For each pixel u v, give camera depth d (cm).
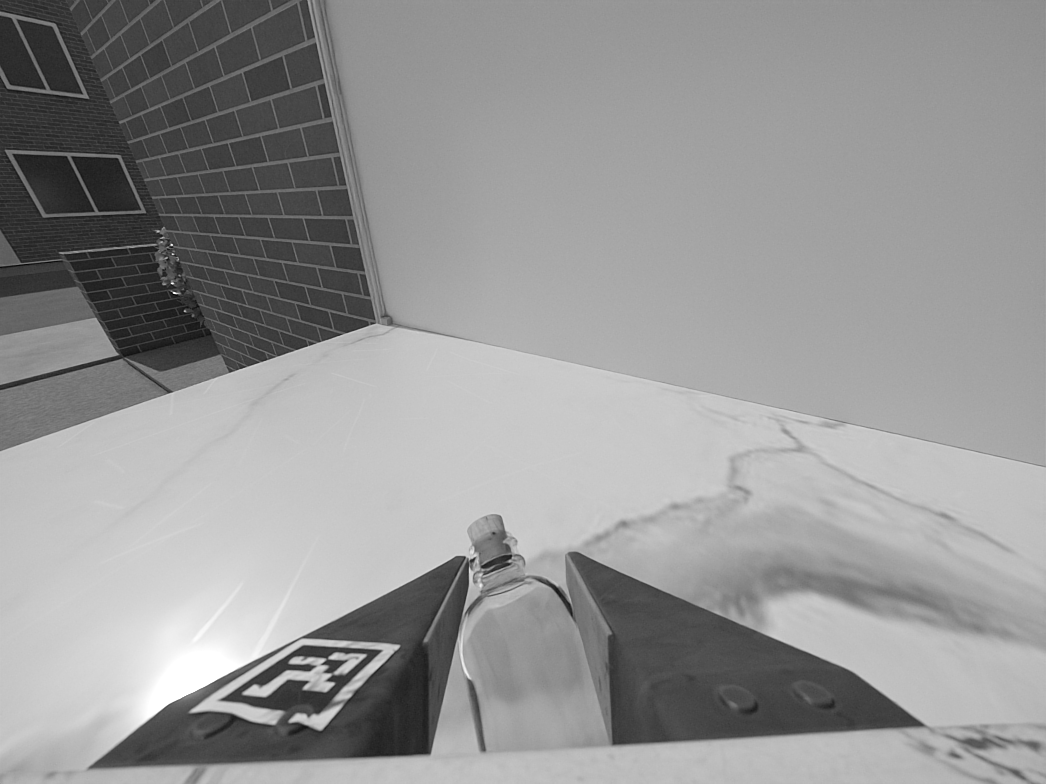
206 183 136.8
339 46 64.5
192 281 187.7
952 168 34.5
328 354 72.1
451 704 21.9
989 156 33.1
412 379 61.5
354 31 61.7
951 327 39.0
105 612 27.1
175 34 109.5
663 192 47.9
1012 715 20.8
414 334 81.8
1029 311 35.6
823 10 34.6
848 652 24.0
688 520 34.1
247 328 172.7
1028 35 29.5
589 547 31.6
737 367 52.1
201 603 27.7
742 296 48.1
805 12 35.3
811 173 39.8
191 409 53.8
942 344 39.9
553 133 52.0
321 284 121.6
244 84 101.4
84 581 29.4
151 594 28.3
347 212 99.7
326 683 5.4
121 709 21.8
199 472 41.2
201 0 96.9
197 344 309.4
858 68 35.0
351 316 119.6
